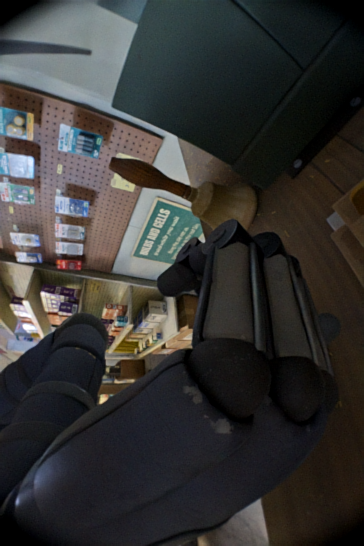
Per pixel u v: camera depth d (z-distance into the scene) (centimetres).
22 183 62.0
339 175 12.3
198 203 20.4
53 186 66.7
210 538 101.9
